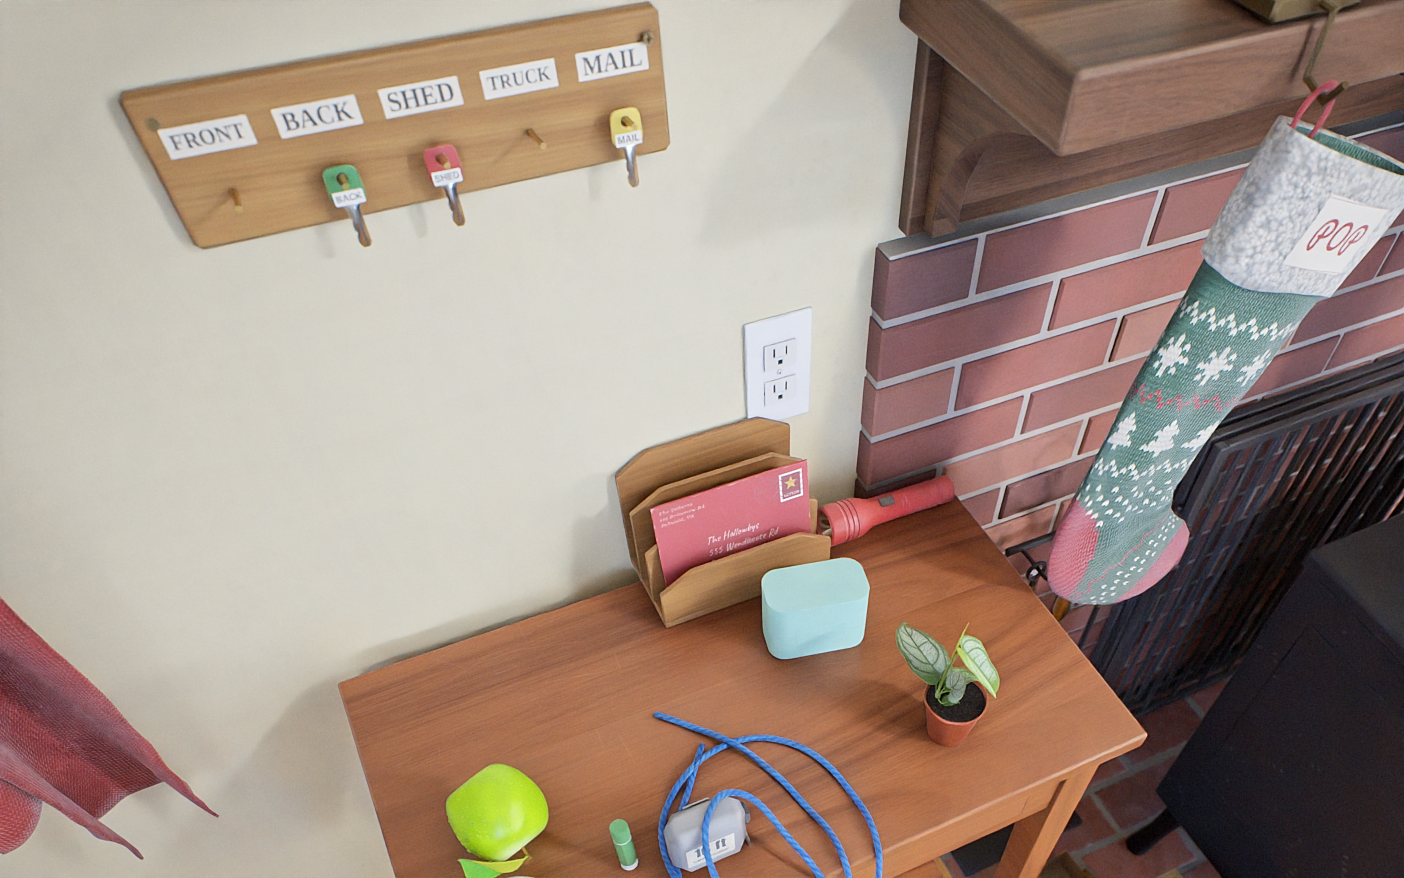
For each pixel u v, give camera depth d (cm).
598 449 90.6
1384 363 135.1
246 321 68.1
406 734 90.9
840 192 81.1
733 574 96.6
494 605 100.2
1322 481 146.5
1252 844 146.2
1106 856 176.4
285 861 117.7
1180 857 176.6
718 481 94.7
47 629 79.7
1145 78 60.3
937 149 79.1
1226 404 84.7
